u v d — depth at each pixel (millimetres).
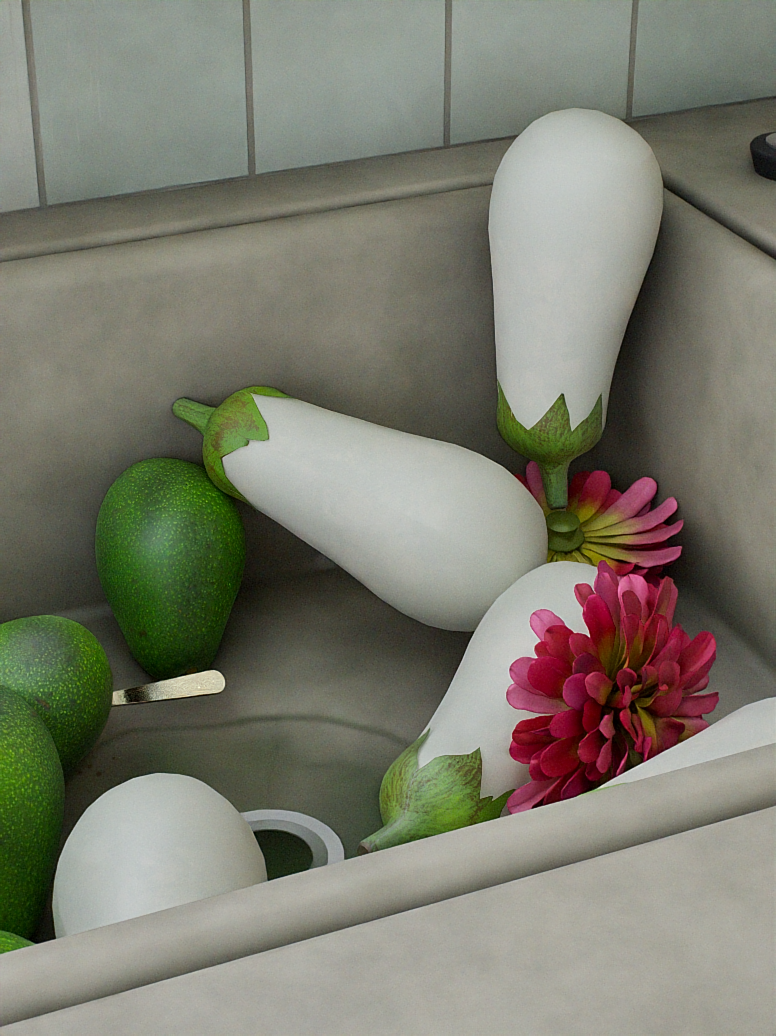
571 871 539
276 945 524
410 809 781
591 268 901
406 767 787
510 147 917
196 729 888
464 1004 497
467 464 881
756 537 912
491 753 790
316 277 933
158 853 701
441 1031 489
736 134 1030
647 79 1040
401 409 984
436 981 504
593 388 934
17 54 907
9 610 949
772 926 521
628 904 528
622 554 954
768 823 556
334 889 534
